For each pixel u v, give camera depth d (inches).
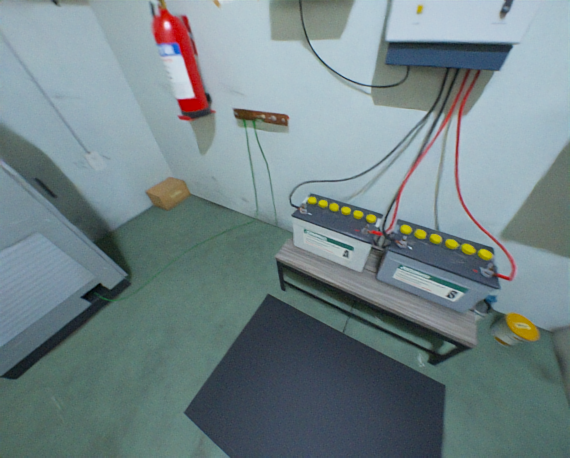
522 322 32.97
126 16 38.52
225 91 38.80
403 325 38.60
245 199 58.66
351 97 29.06
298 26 26.55
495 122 23.03
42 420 29.27
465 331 26.54
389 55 21.23
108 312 41.87
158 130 58.34
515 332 31.88
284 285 42.56
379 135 30.49
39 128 41.24
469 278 23.84
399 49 20.53
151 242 56.35
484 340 35.96
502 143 23.87
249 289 45.23
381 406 30.00
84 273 37.63
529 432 26.98
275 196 51.37
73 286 36.67
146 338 38.06
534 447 25.89
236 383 32.66
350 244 30.71
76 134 46.30
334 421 28.98
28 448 27.00
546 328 36.48
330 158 37.10
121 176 58.00
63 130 44.52
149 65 43.94
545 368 32.30
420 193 32.93
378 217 31.87
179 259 51.77
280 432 28.28
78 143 47.51
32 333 33.29
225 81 37.38
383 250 37.05
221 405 30.64
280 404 30.62
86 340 37.82
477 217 30.72
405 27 18.88
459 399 30.16
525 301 35.29
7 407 30.33
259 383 32.61
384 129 29.62
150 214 65.40
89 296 41.64
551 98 19.66
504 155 24.48
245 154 47.14
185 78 34.73
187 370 34.20
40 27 36.79
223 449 27.07
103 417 29.64
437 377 32.37
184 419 29.53
